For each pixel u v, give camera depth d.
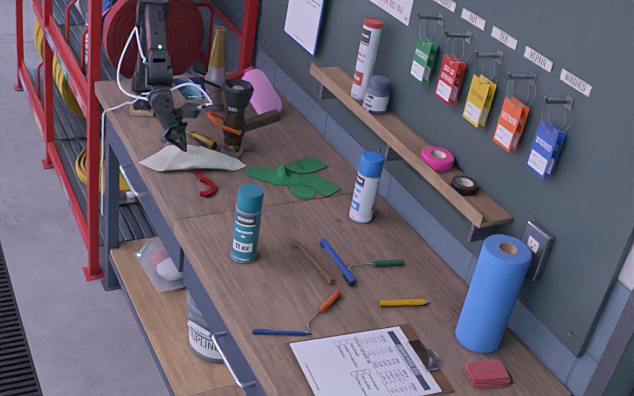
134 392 2.729
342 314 1.866
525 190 1.780
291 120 2.704
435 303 1.955
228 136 2.375
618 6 1.472
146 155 2.358
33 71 4.509
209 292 1.909
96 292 3.150
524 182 1.779
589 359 1.690
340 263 2.004
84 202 3.451
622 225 1.537
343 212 2.252
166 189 2.214
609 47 1.507
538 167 1.678
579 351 1.685
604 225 1.580
